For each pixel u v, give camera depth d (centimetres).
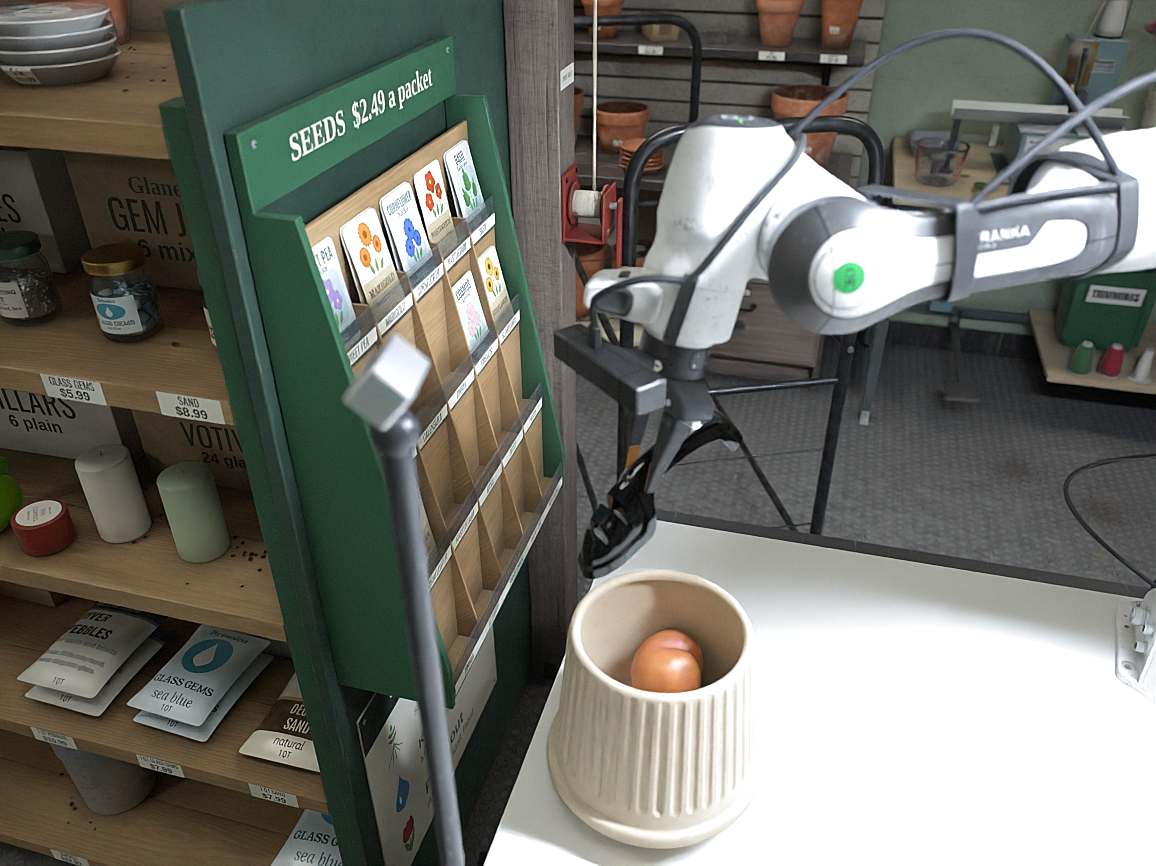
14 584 172.4
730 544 141.5
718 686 87.6
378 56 109.1
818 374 332.9
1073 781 105.8
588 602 97.5
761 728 112.3
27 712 151.9
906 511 277.4
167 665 151.2
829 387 339.9
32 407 145.3
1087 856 98.0
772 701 115.8
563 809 103.1
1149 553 260.7
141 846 172.2
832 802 103.7
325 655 118.0
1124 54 276.1
